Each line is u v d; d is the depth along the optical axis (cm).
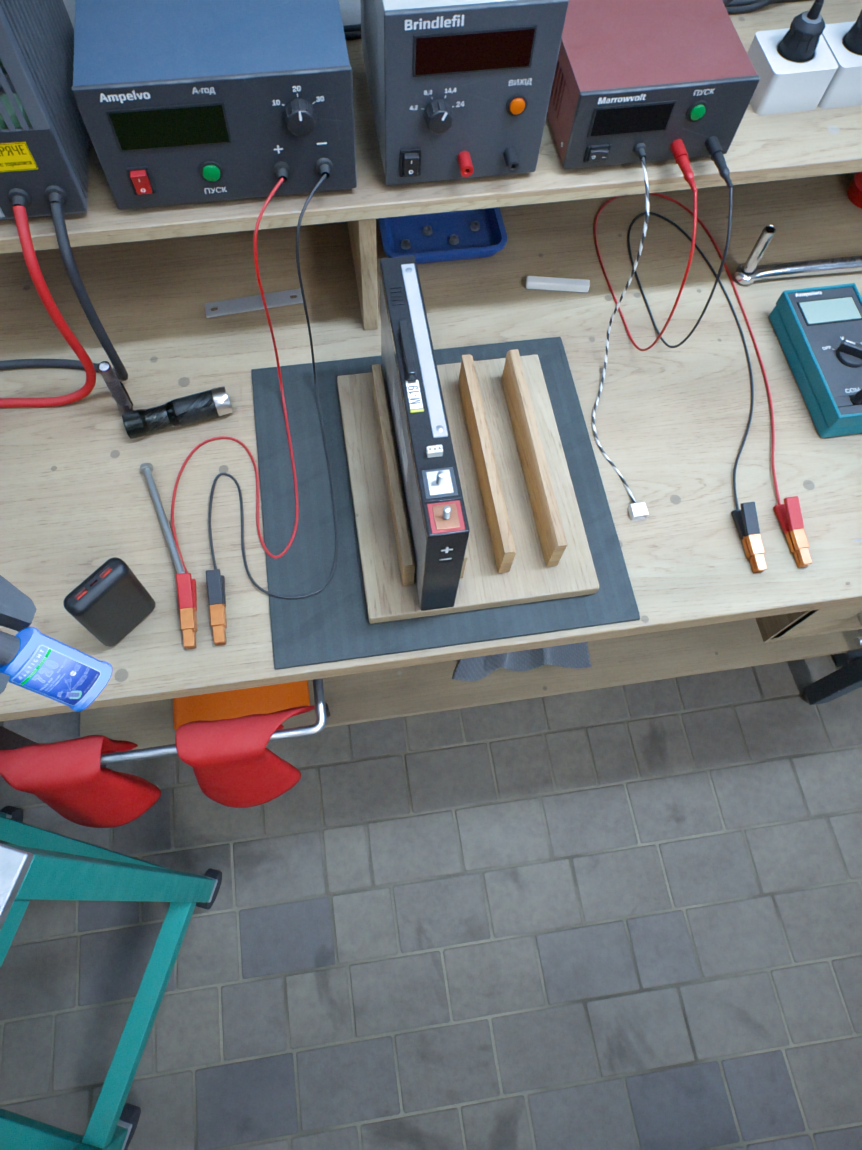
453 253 95.8
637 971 142.8
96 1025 137.8
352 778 156.1
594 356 92.7
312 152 70.4
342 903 146.6
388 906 146.5
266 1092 134.1
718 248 99.8
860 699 164.3
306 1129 132.0
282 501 83.6
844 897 148.3
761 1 86.8
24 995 139.5
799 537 81.2
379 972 141.9
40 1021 138.0
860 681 144.3
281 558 80.8
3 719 76.1
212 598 77.1
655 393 90.7
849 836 152.8
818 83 78.6
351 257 98.5
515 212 102.2
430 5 61.1
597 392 90.6
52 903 145.8
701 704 163.3
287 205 74.5
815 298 91.5
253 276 97.0
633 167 77.4
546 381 90.6
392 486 76.8
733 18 87.3
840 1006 140.9
